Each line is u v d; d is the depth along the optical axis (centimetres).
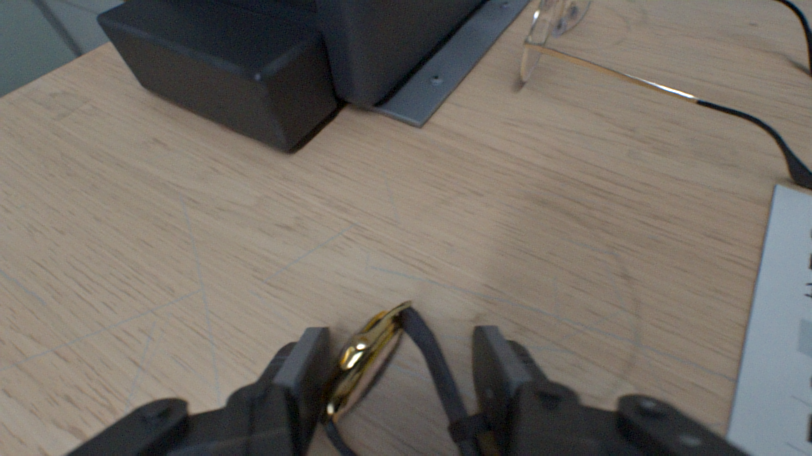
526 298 14.8
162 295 15.5
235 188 18.9
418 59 22.8
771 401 12.2
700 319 14.0
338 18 17.1
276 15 19.1
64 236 17.5
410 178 18.8
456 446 11.9
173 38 18.1
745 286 14.7
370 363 10.5
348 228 17.1
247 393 8.1
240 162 20.0
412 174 19.0
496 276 15.4
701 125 20.2
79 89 24.7
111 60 26.8
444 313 14.5
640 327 13.9
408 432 12.2
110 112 23.1
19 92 24.8
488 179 18.6
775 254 15.3
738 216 16.6
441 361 11.2
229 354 13.9
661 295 14.6
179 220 17.8
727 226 16.4
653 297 14.6
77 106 23.6
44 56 114.3
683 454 6.4
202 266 16.3
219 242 17.0
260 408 7.8
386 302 14.9
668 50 24.6
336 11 16.8
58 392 13.4
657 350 13.4
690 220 16.6
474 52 24.6
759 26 25.9
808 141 19.2
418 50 22.1
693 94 21.8
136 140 21.4
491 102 22.1
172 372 13.6
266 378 9.9
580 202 17.5
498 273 15.5
